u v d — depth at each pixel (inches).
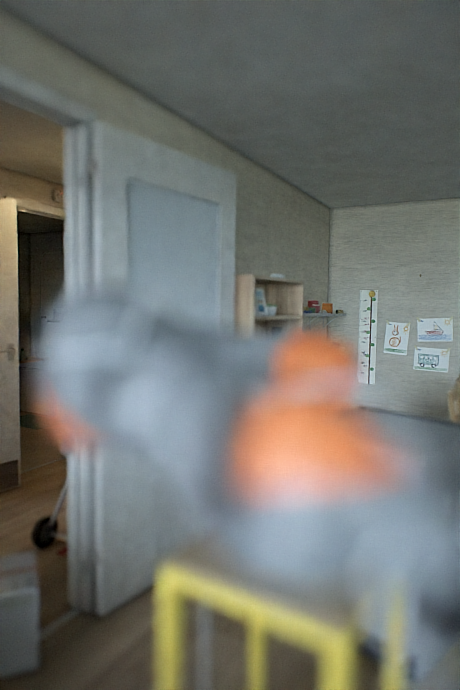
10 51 66.48
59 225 243.16
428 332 178.57
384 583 16.31
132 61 79.27
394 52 75.35
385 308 185.20
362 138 113.56
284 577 15.67
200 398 20.42
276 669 71.64
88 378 25.91
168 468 19.99
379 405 188.18
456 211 172.18
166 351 23.03
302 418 16.75
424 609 67.50
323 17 66.56
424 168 136.85
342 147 120.10
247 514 16.73
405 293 181.57
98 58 78.44
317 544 15.57
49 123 106.82
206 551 38.88
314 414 16.87
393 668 41.82
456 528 16.12
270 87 87.97
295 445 16.25
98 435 24.30
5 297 135.42
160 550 93.33
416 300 179.93
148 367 22.03
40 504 129.91
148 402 20.87
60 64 74.00
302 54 76.36
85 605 84.22
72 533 84.07
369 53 75.77
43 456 171.21
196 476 19.26
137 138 83.46
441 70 80.78
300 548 15.63
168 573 37.27
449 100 92.29
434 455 66.70
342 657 29.84
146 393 21.15
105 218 78.95
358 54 76.11
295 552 15.64
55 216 161.02
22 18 67.69
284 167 137.87
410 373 182.28
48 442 188.78
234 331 33.53
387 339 185.43
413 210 178.73
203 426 20.12
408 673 68.94
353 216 188.88
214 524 17.62
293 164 134.88
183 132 102.99
